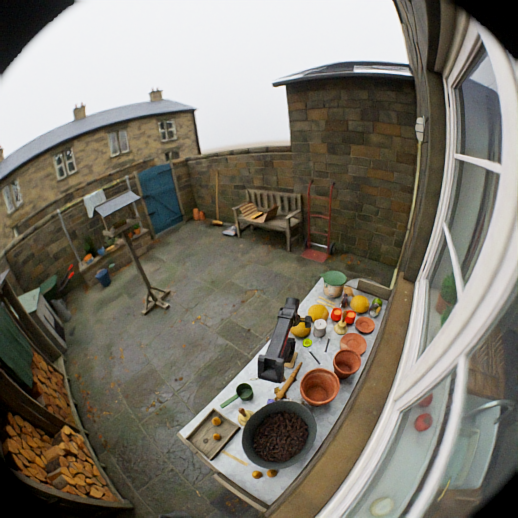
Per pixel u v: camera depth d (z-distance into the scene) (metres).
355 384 0.796
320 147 2.596
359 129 2.103
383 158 2.133
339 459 0.403
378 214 2.599
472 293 0.246
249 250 3.606
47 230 2.363
